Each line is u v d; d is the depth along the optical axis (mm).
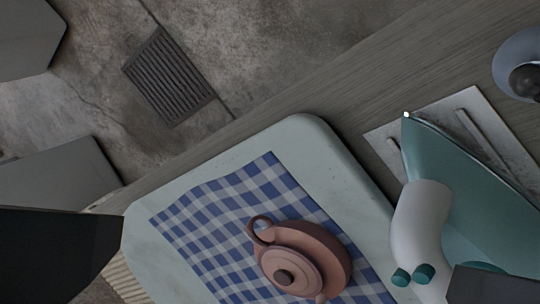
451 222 333
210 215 583
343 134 449
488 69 347
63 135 2397
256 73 1490
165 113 1844
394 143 413
